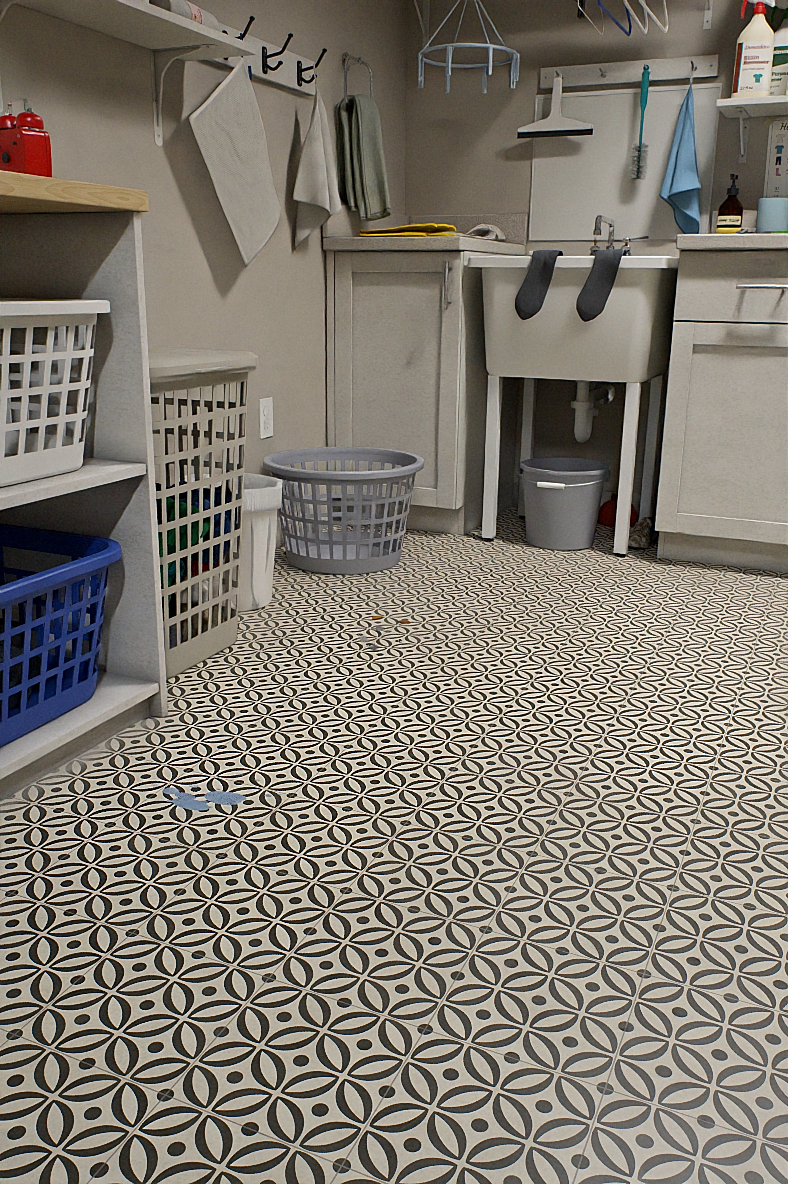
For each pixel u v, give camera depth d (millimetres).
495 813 1550
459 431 3133
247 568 2450
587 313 2829
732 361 2733
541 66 3307
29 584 1525
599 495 3096
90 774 1657
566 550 3112
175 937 1247
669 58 3130
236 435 2112
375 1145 948
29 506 1880
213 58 2378
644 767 1706
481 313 3173
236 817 1529
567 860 1425
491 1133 964
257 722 1862
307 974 1183
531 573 2858
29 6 1950
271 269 2879
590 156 3310
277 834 1483
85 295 1704
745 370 2725
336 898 1330
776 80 2960
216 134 2444
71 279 1707
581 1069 1044
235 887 1352
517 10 3294
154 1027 1095
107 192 1545
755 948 1240
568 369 2937
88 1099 998
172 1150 940
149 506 1762
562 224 3402
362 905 1316
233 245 2695
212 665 2138
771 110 2975
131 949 1223
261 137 2634
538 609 2538
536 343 2953
